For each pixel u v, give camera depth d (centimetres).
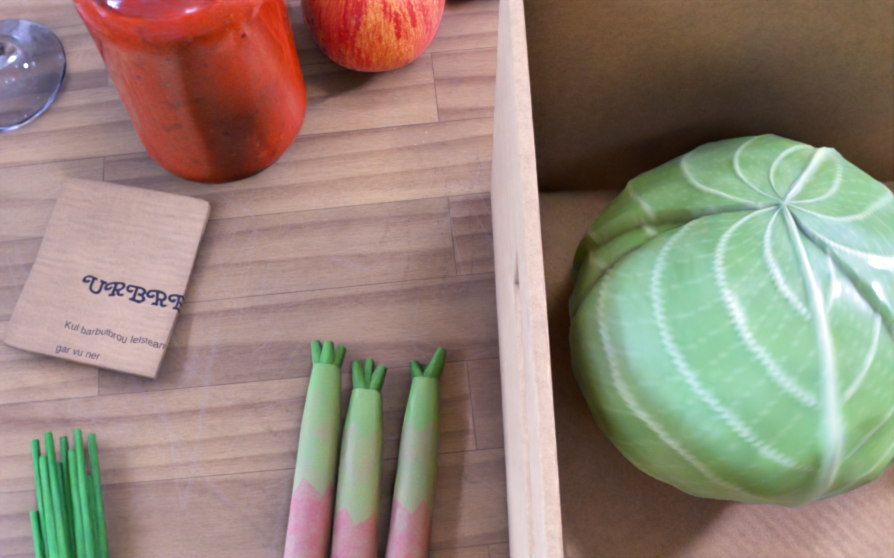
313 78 57.8
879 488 48.2
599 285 40.9
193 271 53.4
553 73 44.9
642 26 42.2
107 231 53.7
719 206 39.7
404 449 48.4
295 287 53.1
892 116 48.6
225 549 48.1
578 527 47.8
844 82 46.0
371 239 54.0
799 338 37.1
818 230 38.6
